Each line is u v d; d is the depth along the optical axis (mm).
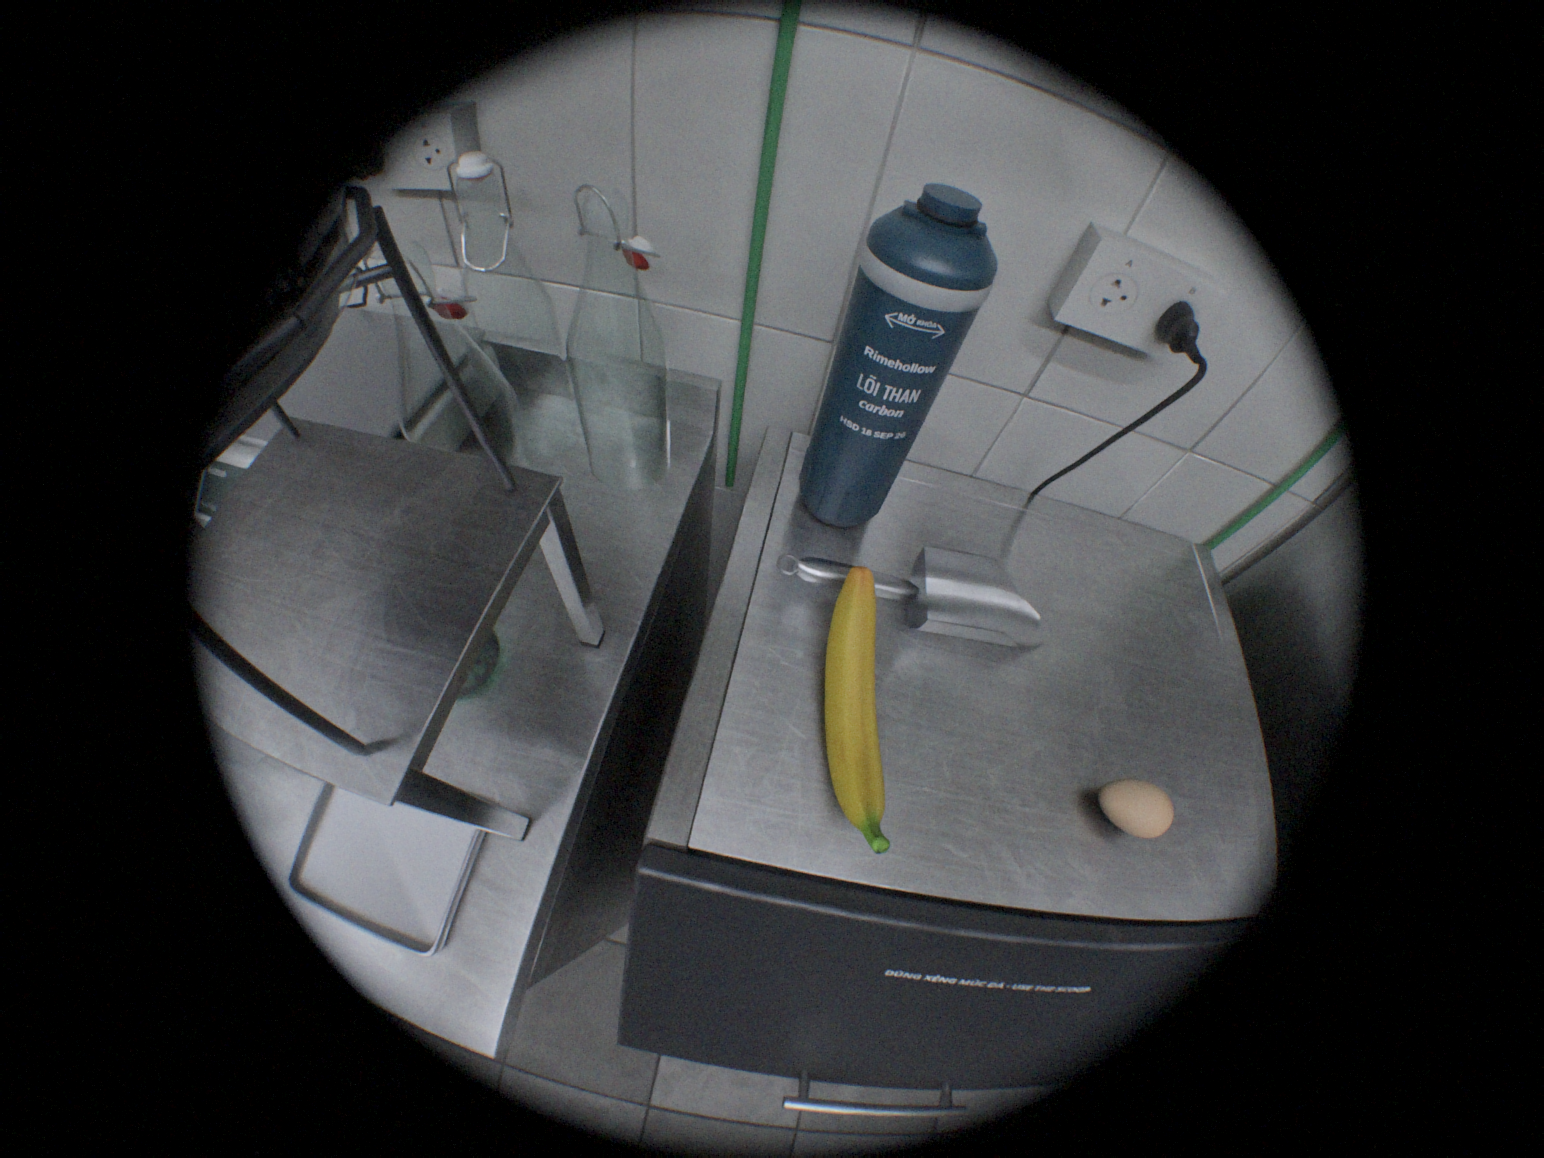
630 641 444
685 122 357
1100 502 599
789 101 335
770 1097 886
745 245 435
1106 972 337
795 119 345
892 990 360
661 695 690
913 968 342
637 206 419
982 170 350
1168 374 448
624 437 571
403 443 274
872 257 292
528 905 328
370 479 258
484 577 239
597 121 362
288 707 148
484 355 516
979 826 365
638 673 496
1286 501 527
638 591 471
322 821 325
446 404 476
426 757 210
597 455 552
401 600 226
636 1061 891
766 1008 391
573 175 402
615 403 589
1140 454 530
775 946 339
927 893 336
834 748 355
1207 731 436
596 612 406
